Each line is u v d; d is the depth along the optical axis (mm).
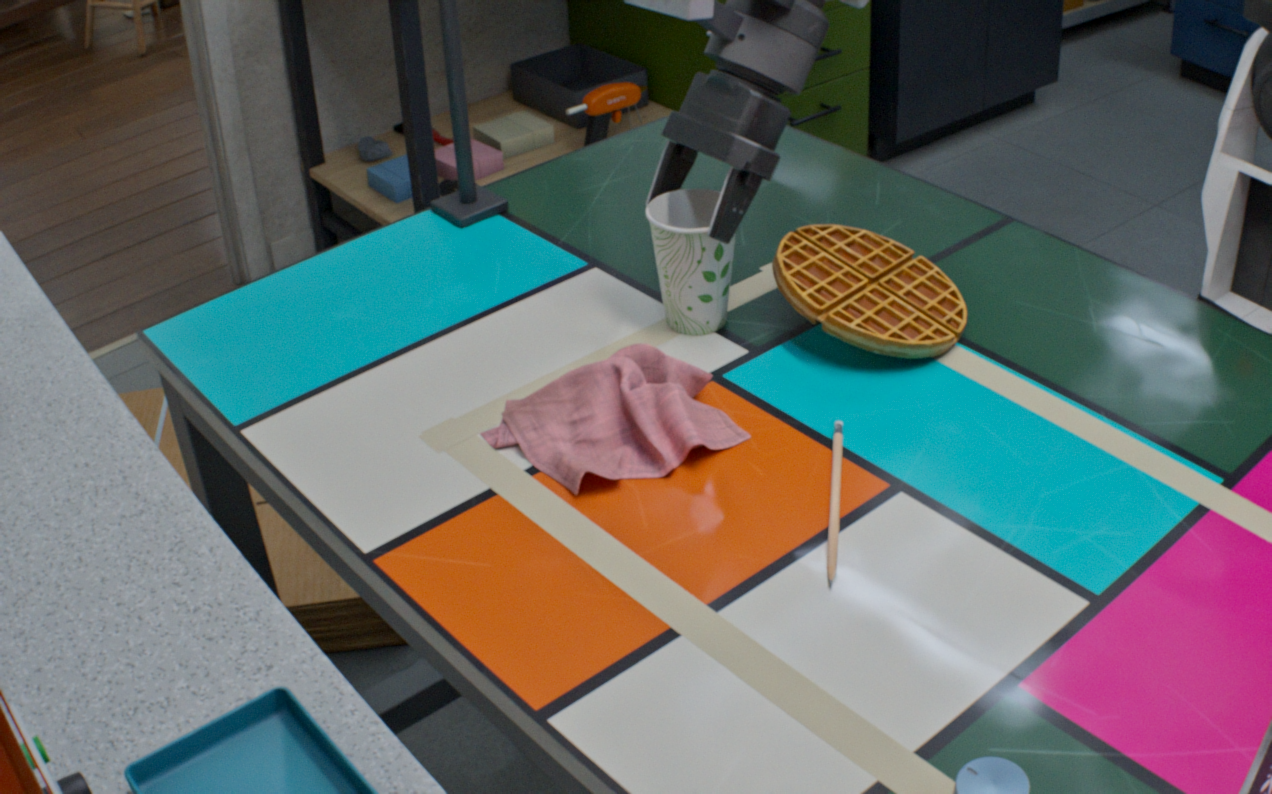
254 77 2736
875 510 994
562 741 820
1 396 1023
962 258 1300
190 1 2596
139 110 3953
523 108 3061
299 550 2050
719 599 922
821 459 1047
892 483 1019
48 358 1068
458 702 1928
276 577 2000
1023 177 3288
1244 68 1277
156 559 853
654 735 823
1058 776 777
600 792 803
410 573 953
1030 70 3499
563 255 1328
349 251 1356
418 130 2391
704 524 988
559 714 839
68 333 1101
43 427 984
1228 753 778
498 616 915
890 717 826
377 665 1992
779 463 1044
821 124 3058
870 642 882
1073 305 1223
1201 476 1008
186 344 1222
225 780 694
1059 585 917
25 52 4615
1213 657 848
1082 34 4184
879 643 881
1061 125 3558
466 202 1403
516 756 1841
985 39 3317
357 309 1259
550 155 2837
